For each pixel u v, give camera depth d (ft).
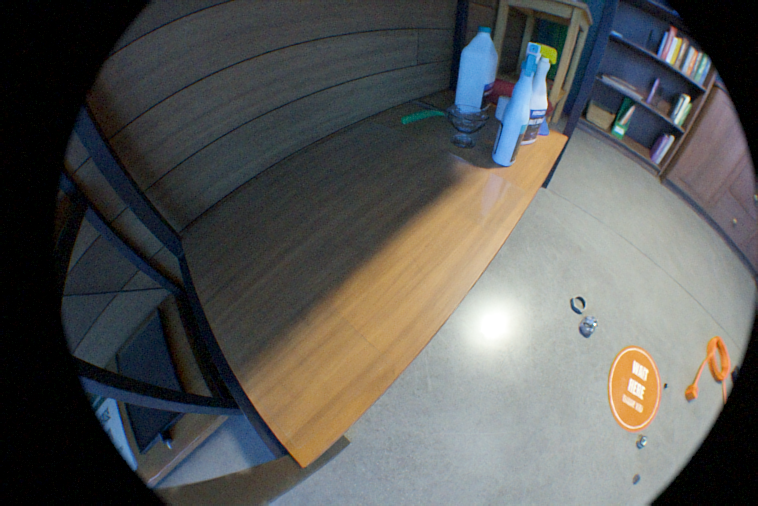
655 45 2.181
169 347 1.098
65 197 0.380
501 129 1.489
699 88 1.718
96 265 0.724
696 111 1.952
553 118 4.361
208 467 0.890
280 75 1.321
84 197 0.523
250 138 1.445
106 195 0.686
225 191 1.501
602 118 3.877
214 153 1.271
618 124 3.684
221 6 0.671
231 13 0.753
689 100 2.213
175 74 0.740
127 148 0.709
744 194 1.558
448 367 1.564
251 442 1.115
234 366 0.789
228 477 0.288
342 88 1.811
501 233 1.265
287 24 1.080
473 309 1.842
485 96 2.184
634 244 2.286
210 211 1.466
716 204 2.309
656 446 0.861
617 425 1.115
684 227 2.579
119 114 0.562
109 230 0.740
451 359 1.600
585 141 4.024
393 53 1.939
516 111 1.334
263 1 0.838
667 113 2.753
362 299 1.022
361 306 1.002
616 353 1.506
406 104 2.571
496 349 1.635
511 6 2.445
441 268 1.126
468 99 2.228
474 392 1.446
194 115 1.002
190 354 1.124
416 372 1.544
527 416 1.304
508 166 1.680
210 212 1.362
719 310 1.520
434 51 2.308
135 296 1.088
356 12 1.363
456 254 1.176
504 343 1.661
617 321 1.693
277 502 0.858
